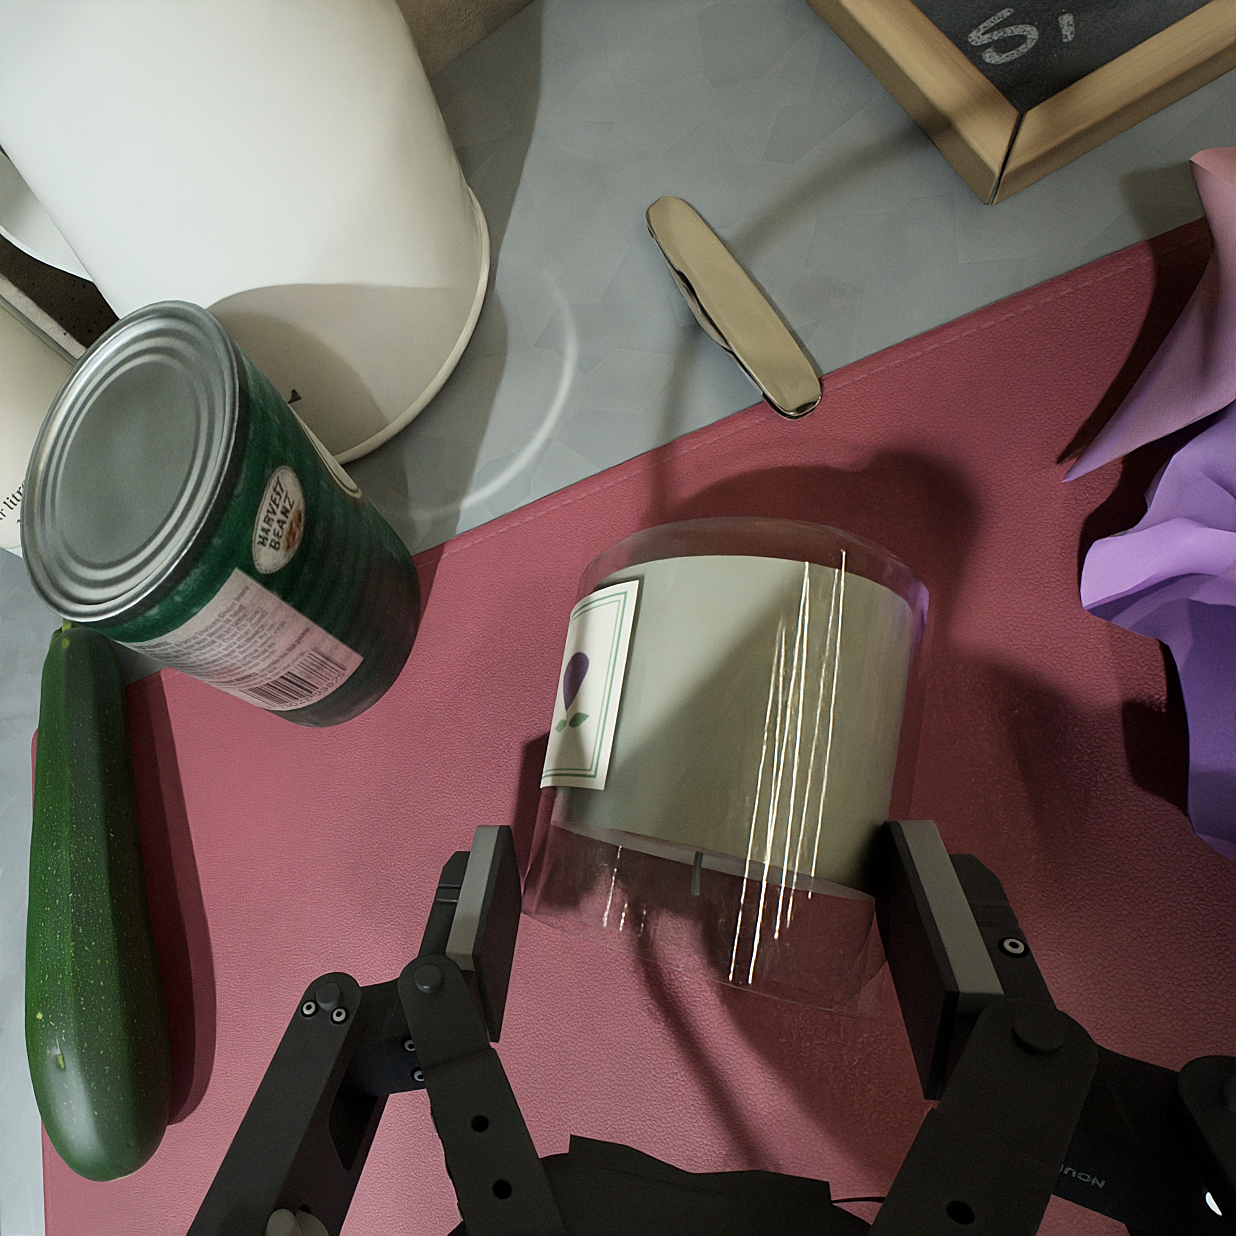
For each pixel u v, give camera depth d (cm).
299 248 18.0
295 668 19.4
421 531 23.8
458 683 21.7
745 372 17.9
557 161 23.0
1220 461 10.7
